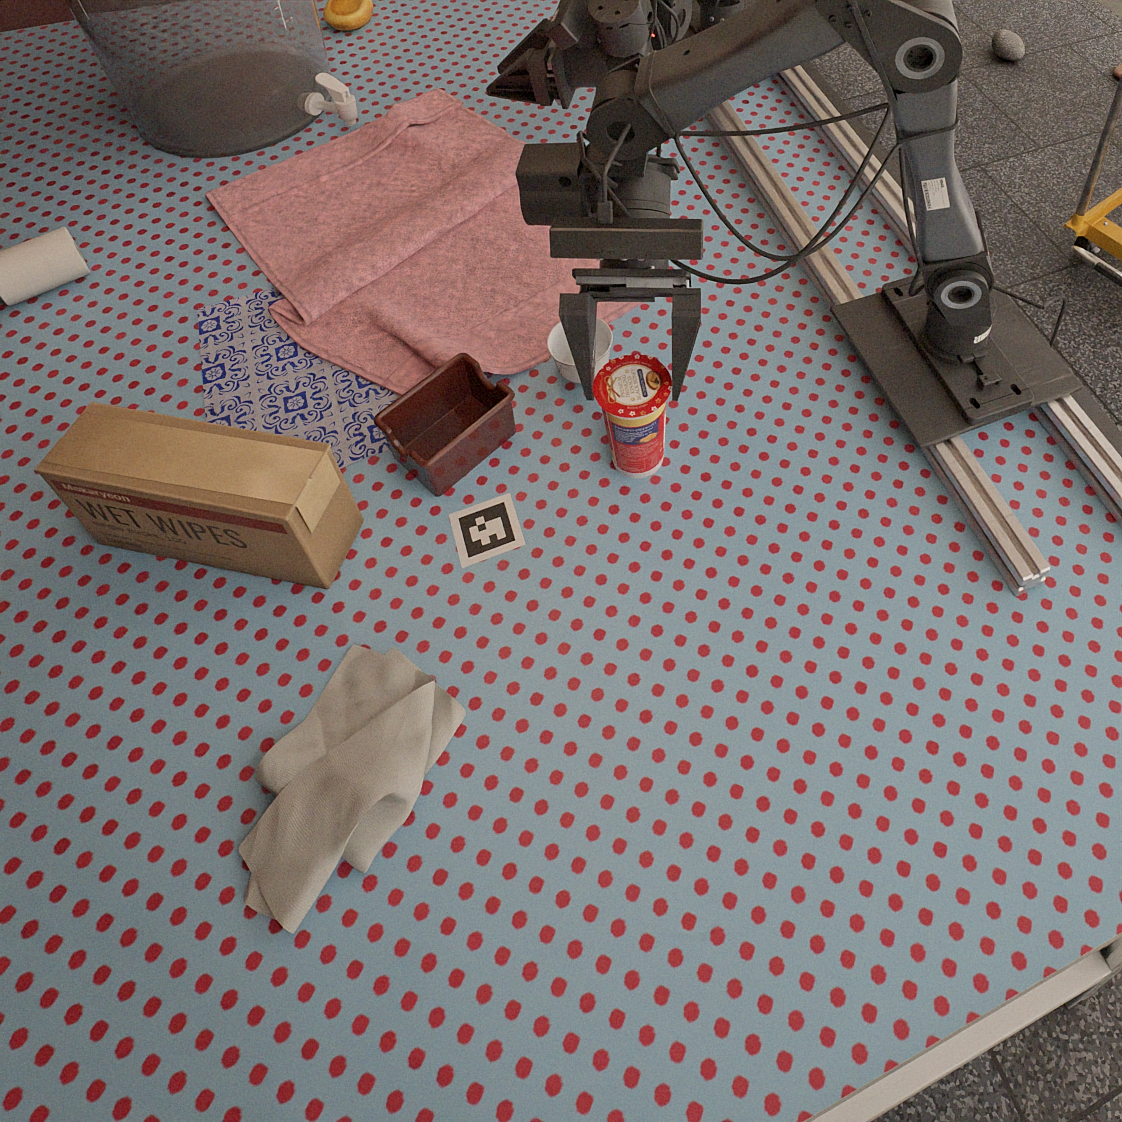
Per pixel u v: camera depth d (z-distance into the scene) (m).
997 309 1.046
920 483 0.925
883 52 0.733
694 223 0.798
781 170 1.270
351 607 0.822
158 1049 0.608
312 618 0.814
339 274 1.076
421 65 1.430
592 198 0.870
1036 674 0.795
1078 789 0.732
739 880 0.683
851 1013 0.630
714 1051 0.614
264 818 0.690
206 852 0.687
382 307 1.044
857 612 0.830
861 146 1.263
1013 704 0.777
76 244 1.135
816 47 0.744
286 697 0.766
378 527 0.877
